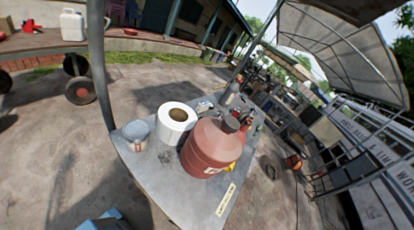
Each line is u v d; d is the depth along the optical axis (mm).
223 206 319
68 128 704
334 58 2387
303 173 1946
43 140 500
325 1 450
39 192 307
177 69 2778
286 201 1239
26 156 348
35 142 445
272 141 2290
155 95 1666
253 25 19546
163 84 1986
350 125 2737
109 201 569
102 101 251
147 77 1921
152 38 2752
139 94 1516
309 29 1934
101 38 157
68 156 580
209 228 252
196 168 306
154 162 334
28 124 456
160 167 331
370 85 1389
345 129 2892
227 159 265
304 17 1583
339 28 1292
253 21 18428
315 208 1315
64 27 441
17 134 353
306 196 1460
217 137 275
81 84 794
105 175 675
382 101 1201
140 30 3098
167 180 312
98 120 942
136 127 301
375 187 1060
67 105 817
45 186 355
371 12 254
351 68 1814
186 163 330
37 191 301
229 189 376
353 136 2399
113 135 321
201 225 252
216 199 330
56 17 779
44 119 585
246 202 1046
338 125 3358
